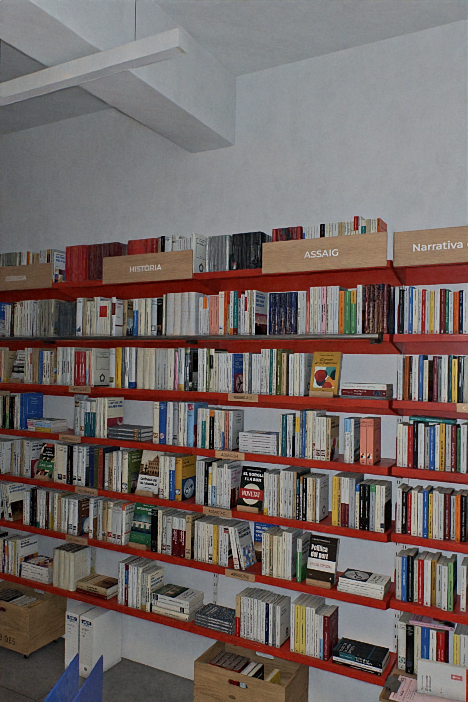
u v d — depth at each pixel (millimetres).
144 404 3590
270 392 2900
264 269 2891
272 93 3215
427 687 2461
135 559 3398
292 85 3158
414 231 2575
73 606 3834
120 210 3713
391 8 2665
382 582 2655
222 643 3208
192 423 3119
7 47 3055
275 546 2865
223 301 3036
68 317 3557
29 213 4108
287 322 2860
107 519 3389
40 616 3629
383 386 2632
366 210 2948
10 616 3611
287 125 3167
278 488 2863
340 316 2732
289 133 3160
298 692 2890
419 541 2549
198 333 3161
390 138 2897
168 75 2731
